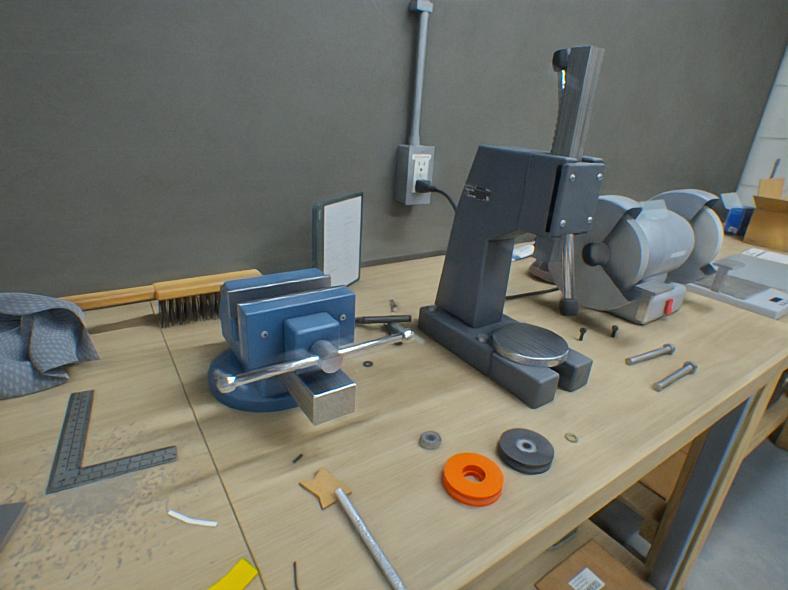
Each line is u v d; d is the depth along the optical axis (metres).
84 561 0.329
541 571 1.104
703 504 0.961
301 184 0.834
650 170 1.529
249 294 0.460
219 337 0.650
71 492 0.384
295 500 0.393
